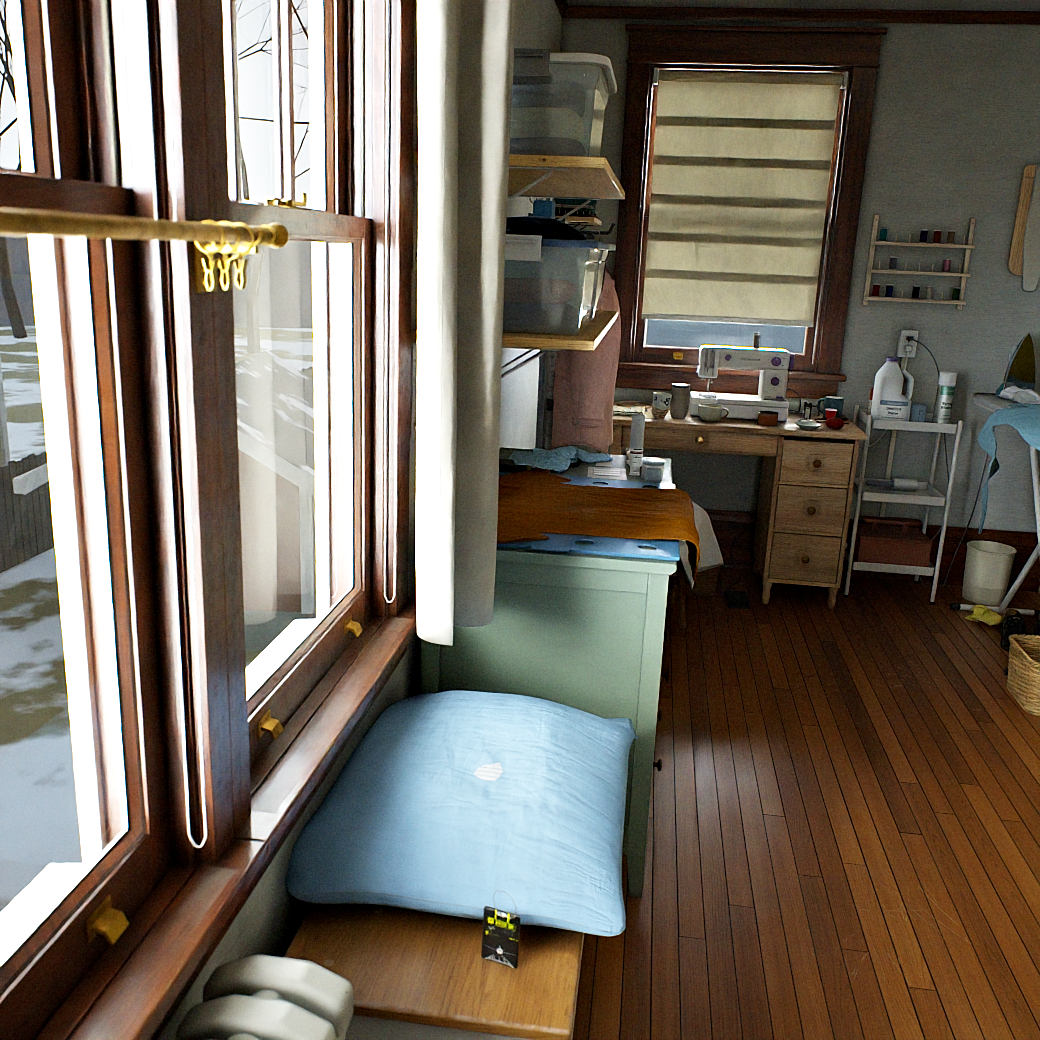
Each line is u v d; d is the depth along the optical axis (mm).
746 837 2499
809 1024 1895
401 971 1338
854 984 2005
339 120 1706
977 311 4265
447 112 1566
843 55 4065
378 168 1747
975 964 2078
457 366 1749
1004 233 4173
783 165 4236
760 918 2194
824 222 4270
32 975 903
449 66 1552
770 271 4350
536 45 3487
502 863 1444
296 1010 1055
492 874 1429
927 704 3302
